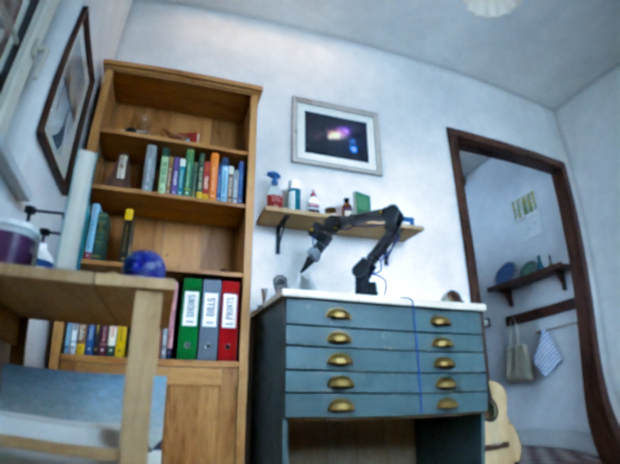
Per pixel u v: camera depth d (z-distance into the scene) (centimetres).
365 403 140.9
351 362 141.9
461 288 231.2
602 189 268.6
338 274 212.3
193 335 156.5
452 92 281.6
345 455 183.1
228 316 162.4
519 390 331.8
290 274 204.8
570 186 289.8
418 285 223.8
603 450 234.9
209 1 238.2
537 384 312.8
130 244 168.6
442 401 147.9
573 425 268.5
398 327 153.5
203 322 159.0
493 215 390.5
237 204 178.6
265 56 244.0
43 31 113.1
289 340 140.3
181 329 156.0
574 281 273.8
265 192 215.4
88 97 165.5
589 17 231.1
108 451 60.9
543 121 307.4
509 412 338.2
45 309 91.4
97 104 173.6
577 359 276.2
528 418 314.3
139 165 198.8
